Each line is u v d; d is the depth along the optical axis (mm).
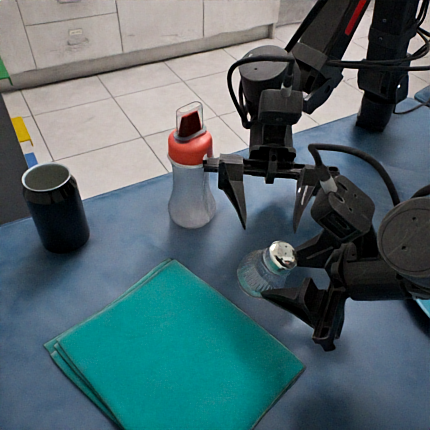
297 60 596
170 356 491
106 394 457
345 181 389
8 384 472
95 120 2120
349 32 578
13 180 1015
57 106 2203
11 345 504
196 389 465
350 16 534
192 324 521
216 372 479
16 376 478
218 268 591
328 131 837
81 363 481
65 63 2284
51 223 554
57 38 2190
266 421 448
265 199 694
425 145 812
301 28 517
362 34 2939
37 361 491
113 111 2183
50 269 585
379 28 694
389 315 543
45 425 443
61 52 2240
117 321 521
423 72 2551
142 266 592
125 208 673
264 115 491
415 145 811
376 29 699
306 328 526
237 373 475
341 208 368
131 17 2301
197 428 437
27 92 2294
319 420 450
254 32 2810
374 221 665
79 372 475
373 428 447
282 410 457
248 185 718
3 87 2275
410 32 694
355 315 541
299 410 457
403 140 822
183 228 645
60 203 537
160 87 2370
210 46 2715
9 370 483
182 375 476
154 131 2064
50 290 560
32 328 520
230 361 488
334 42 546
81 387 466
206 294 548
